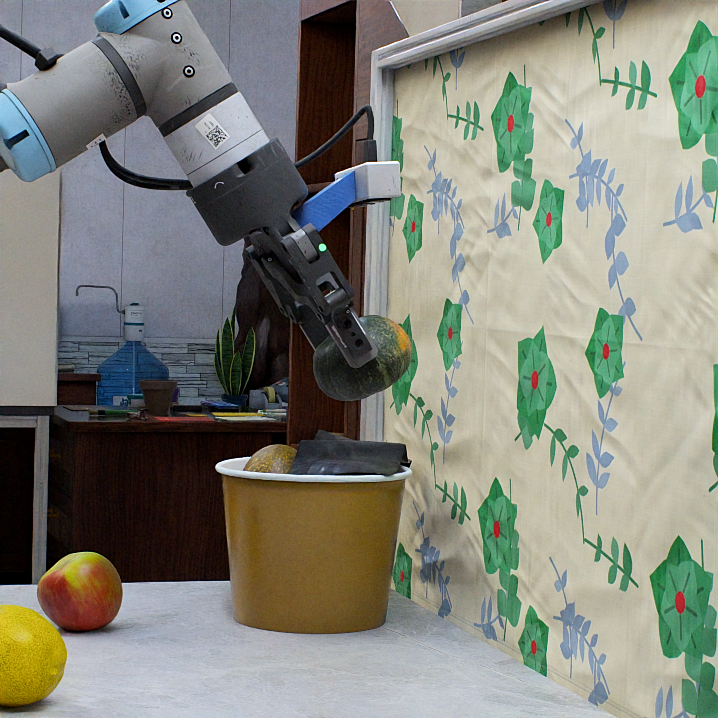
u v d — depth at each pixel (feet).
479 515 5.331
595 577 4.536
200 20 22.984
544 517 4.858
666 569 4.160
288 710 4.374
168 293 23.043
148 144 22.856
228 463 5.609
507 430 5.127
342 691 4.591
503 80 5.199
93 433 16.632
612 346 4.461
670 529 4.144
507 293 5.143
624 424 4.388
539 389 4.905
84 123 4.033
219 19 23.063
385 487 5.344
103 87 4.031
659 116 4.231
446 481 5.614
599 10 4.566
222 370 22.091
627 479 4.367
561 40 4.797
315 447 5.577
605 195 4.514
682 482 4.090
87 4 22.512
